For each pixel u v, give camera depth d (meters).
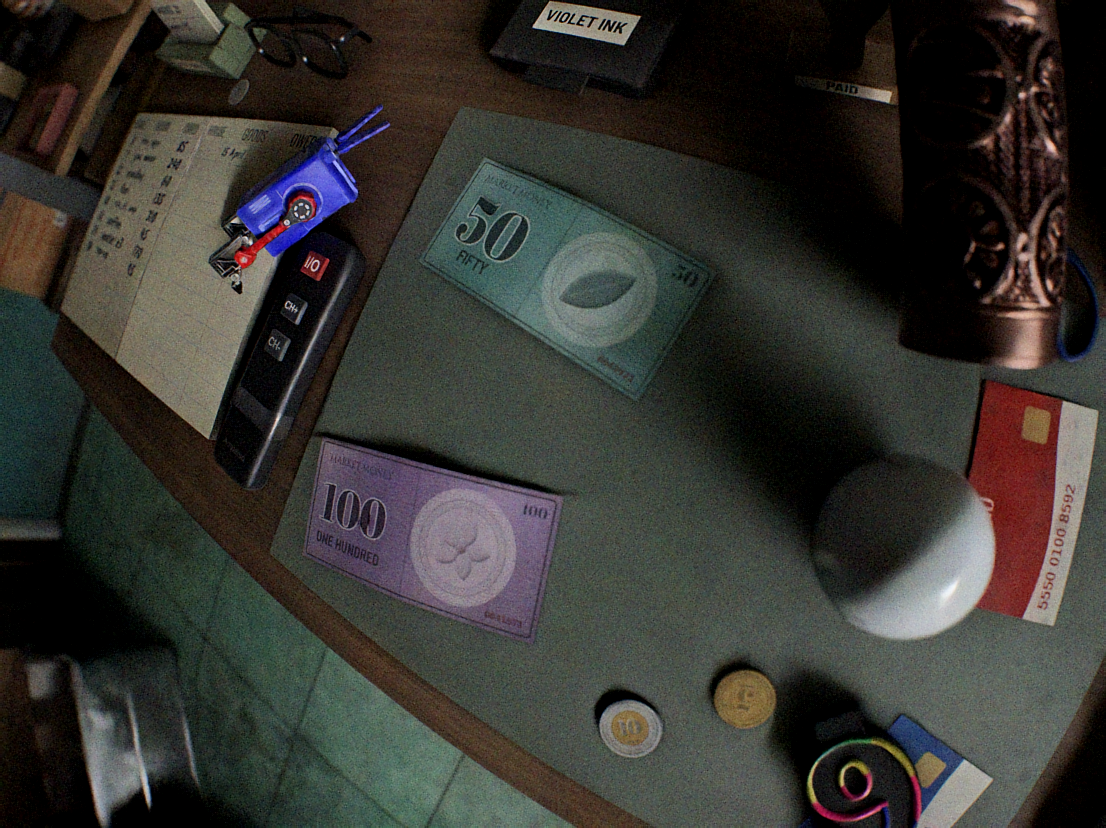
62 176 0.459
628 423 0.237
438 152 0.294
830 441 0.206
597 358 0.243
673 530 0.224
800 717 0.194
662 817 0.206
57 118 0.454
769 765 0.195
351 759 1.132
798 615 0.201
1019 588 0.169
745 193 0.231
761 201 0.228
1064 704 0.153
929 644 0.180
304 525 0.293
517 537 0.246
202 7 0.341
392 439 0.279
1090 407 0.166
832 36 0.196
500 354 0.263
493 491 0.252
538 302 0.254
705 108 0.244
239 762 1.261
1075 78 0.177
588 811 0.219
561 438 0.247
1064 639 0.158
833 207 0.216
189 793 1.278
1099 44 0.171
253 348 0.327
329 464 0.290
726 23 0.245
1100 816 0.136
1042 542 0.168
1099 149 0.172
